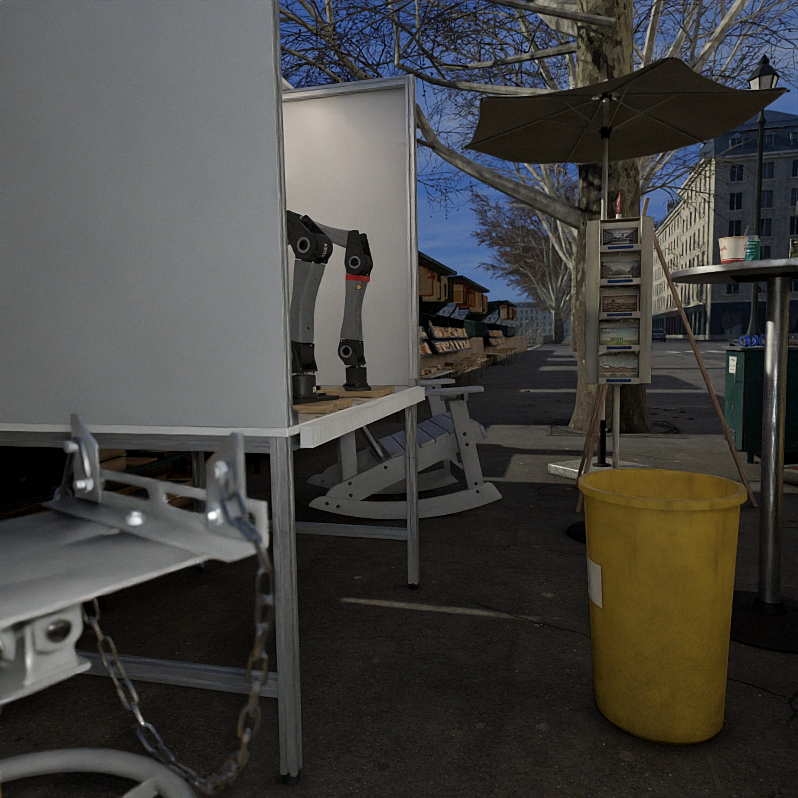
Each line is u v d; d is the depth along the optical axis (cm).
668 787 136.1
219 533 55.1
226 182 128.0
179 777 62.2
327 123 239.8
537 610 222.7
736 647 195.1
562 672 181.9
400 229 236.3
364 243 201.7
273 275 127.2
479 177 676.9
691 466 456.8
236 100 125.9
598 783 137.4
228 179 127.8
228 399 132.2
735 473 432.1
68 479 69.5
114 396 139.0
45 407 143.8
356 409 164.2
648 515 143.4
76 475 69.5
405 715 162.6
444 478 395.2
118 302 136.7
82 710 168.4
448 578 253.3
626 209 608.5
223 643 203.0
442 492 393.1
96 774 143.6
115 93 132.4
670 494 172.1
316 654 194.6
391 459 335.2
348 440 333.5
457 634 205.8
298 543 300.3
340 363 246.9
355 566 268.5
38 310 142.0
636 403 616.3
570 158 500.3
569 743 150.7
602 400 343.5
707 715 148.9
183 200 130.7
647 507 142.1
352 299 198.9
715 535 143.0
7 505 191.6
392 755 147.4
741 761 144.0
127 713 166.4
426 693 172.3
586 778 138.9
